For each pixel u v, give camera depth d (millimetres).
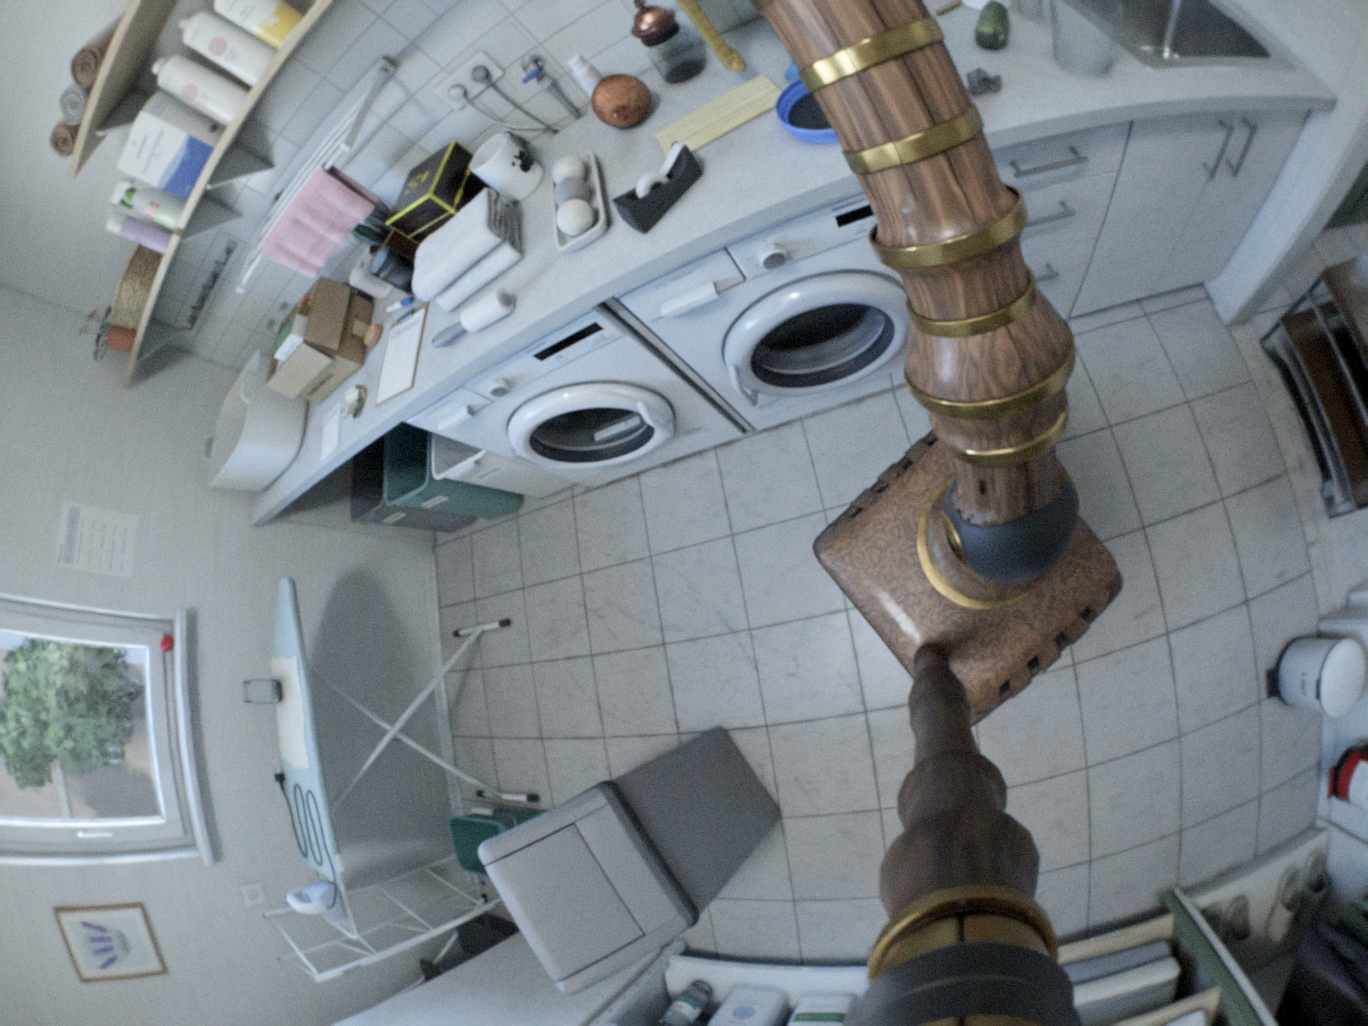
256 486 1371
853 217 719
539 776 1739
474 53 749
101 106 319
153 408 1147
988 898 70
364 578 1873
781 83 695
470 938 1500
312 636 1583
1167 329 994
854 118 216
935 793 143
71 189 499
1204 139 431
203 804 982
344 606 1750
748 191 680
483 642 1986
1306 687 539
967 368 291
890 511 731
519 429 1199
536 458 1379
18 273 547
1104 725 950
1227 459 869
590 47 800
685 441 1554
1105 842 858
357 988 1095
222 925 823
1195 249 742
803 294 876
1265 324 797
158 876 723
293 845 1202
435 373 966
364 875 1384
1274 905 405
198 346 1283
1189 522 918
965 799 129
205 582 1247
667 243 732
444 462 1596
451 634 2092
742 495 1569
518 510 2014
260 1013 730
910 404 1367
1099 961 645
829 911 1174
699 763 1205
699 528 1618
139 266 760
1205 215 621
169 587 1118
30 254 538
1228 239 674
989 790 139
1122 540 1017
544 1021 894
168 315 1089
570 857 790
